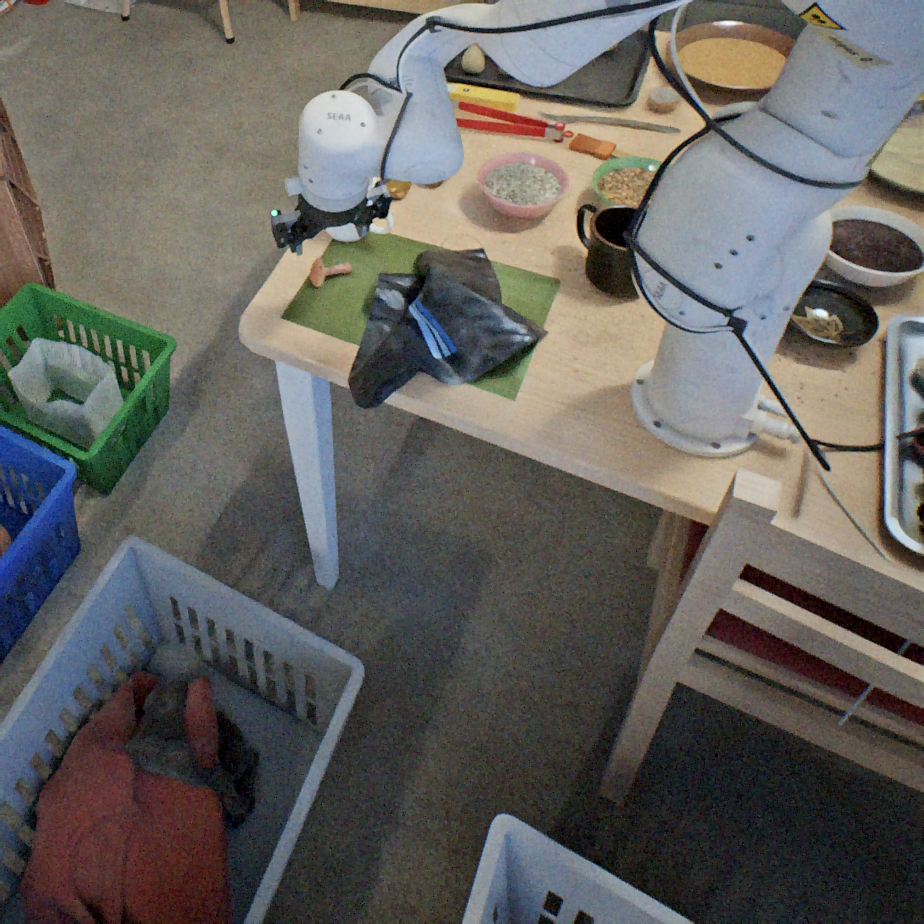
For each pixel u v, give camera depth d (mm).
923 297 1003
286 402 1240
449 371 1025
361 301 1136
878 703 944
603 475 908
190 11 3397
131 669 1489
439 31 778
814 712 970
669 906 1183
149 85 3026
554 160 1288
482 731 1376
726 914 1168
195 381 2002
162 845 1212
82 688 1378
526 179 1213
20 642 1604
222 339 2085
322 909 1240
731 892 1184
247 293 2188
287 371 1188
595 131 1323
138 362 1925
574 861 1031
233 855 1302
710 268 691
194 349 2076
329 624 1539
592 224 1047
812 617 827
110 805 1232
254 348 1126
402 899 1234
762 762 1288
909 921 1134
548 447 935
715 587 856
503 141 1340
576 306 1074
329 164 823
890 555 797
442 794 1321
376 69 850
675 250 712
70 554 1718
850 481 855
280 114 2764
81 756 1303
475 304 999
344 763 1373
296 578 1612
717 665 1021
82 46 3321
